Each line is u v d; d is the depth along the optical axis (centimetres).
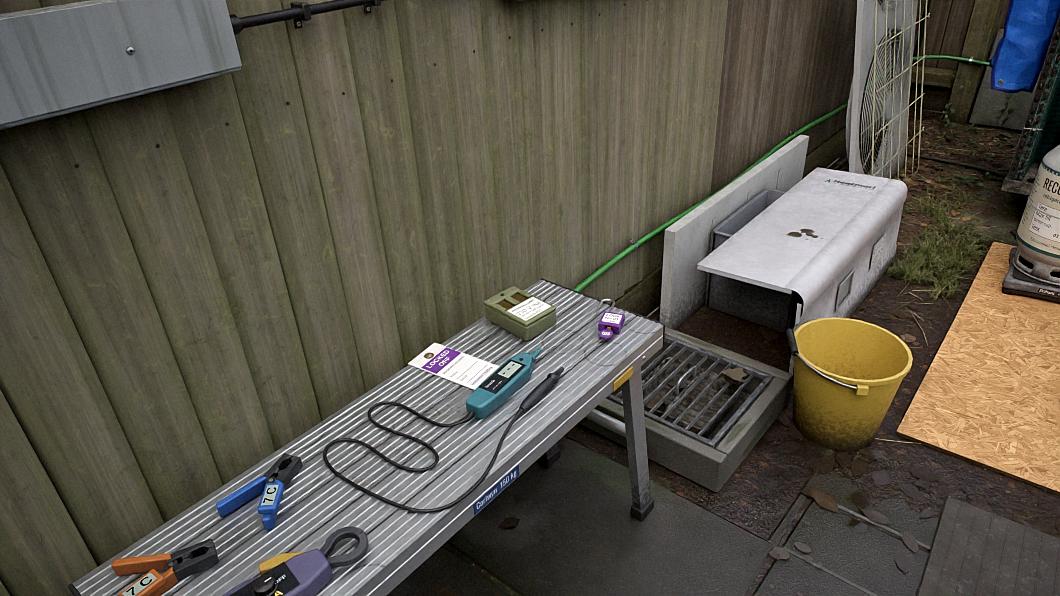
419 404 116.3
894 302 225.4
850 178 237.5
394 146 125.8
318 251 120.1
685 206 223.7
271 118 106.4
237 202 106.3
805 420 172.4
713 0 197.9
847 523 152.7
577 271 185.4
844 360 180.6
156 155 94.9
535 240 167.8
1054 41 236.6
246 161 105.0
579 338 130.3
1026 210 219.0
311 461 106.4
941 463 166.2
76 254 91.5
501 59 140.0
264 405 122.2
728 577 142.9
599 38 161.9
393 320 138.5
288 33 104.7
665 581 142.8
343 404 135.8
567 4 150.2
